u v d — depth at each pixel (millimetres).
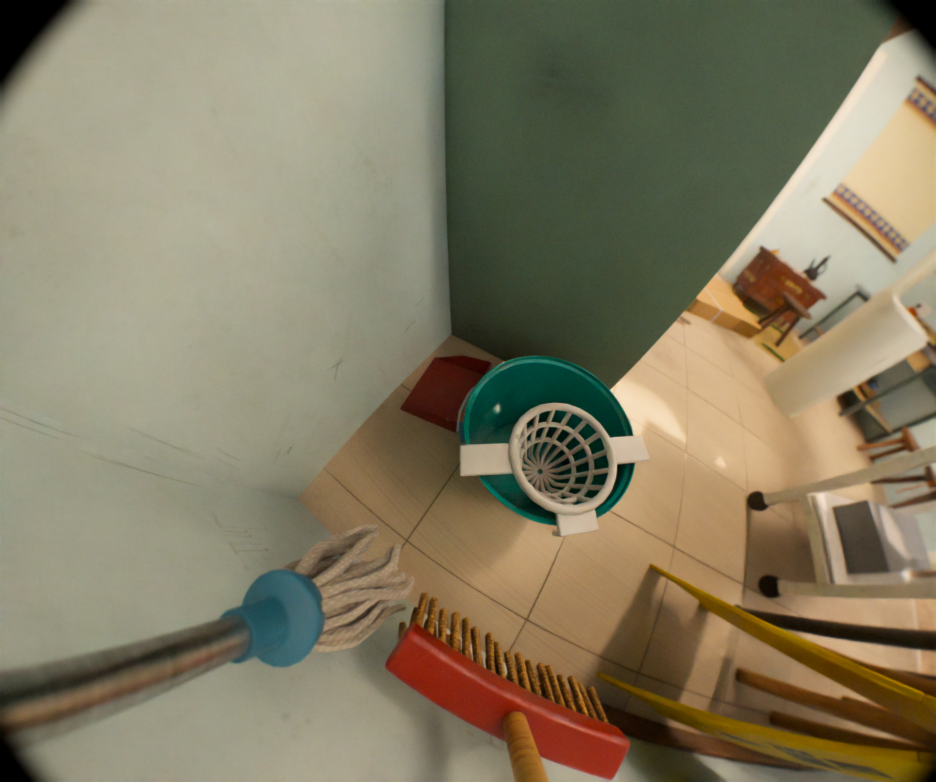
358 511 486
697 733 234
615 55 133
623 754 98
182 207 115
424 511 503
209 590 127
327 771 64
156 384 161
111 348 108
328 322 359
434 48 181
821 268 1030
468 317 689
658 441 646
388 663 139
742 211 187
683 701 283
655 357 855
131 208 79
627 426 366
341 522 468
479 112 259
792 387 723
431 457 571
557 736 112
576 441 507
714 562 456
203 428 232
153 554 103
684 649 349
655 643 363
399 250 409
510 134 272
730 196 185
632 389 747
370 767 81
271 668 111
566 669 345
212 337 204
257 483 356
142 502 125
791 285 1086
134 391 140
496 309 605
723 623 369
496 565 455
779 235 1141
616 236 321
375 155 250
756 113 103
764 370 952
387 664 139
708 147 161
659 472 591
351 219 289
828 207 737
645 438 648
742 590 408
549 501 273
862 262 742
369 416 615
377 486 521
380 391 606
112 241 78
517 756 84
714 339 1016
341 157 217
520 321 592
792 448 679
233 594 145
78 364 83
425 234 441
